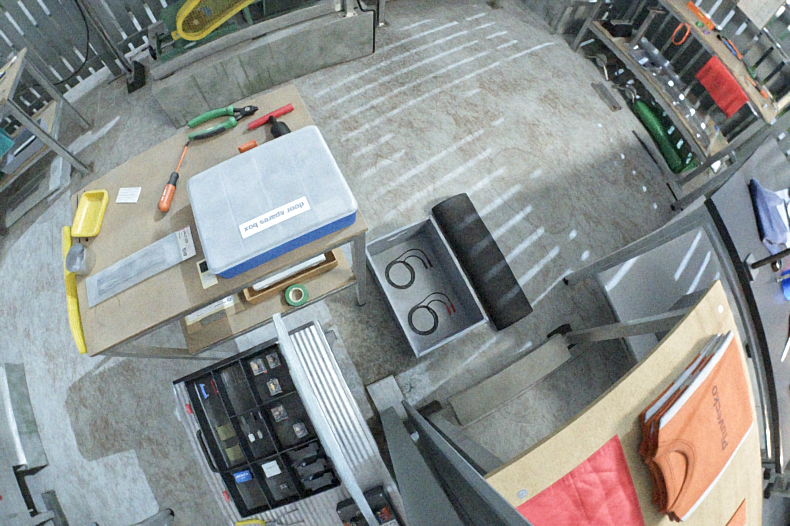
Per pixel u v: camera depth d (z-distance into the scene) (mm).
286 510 663
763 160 603
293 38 1418
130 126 1620
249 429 718
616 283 1089
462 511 651
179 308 507
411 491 413
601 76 1747
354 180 1475
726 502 347
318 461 673
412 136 1547
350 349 1264
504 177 1483
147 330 506
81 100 1736
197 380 750
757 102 737
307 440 689
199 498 1076
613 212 1436
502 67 1717
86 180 1519
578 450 433
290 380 754
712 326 481
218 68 1381
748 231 517
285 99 630
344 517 620
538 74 1712
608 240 1391
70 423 1136
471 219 1331
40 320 1281
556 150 1538
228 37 1314
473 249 1293
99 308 505
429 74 1681
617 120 1627
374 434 1169
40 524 927
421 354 1092
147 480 1086
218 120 619
